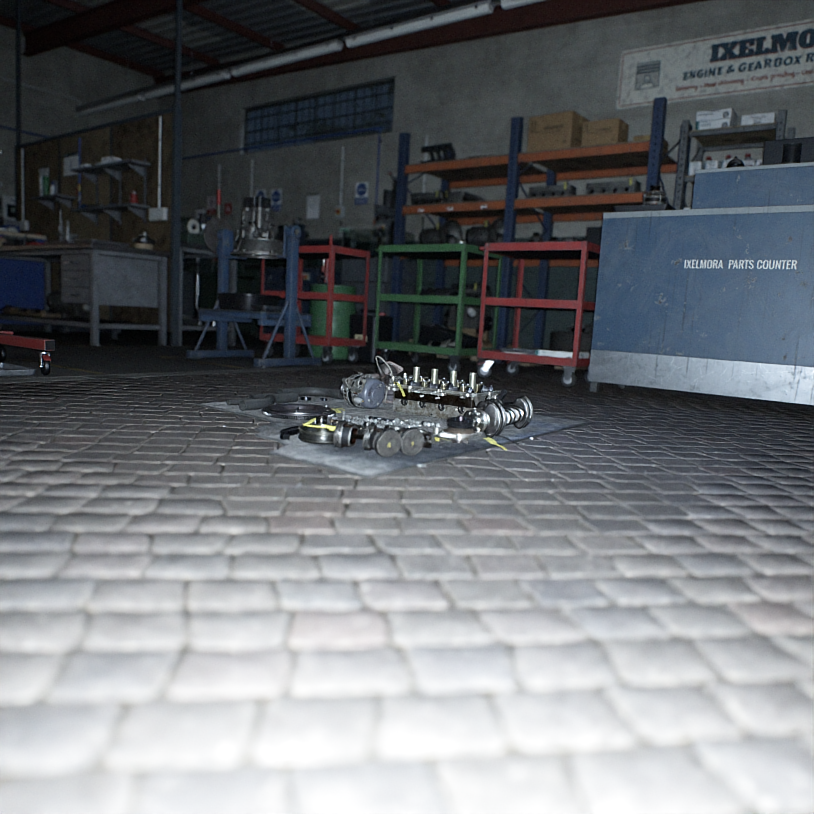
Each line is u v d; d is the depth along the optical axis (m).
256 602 0.852
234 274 6.309
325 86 8.014
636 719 0.640
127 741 0.565
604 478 1.662
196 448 1.742
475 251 4.404
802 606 0.933
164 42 8.416
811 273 3.154
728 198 3.342
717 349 3.430
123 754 0.548
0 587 0.847
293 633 0.775
